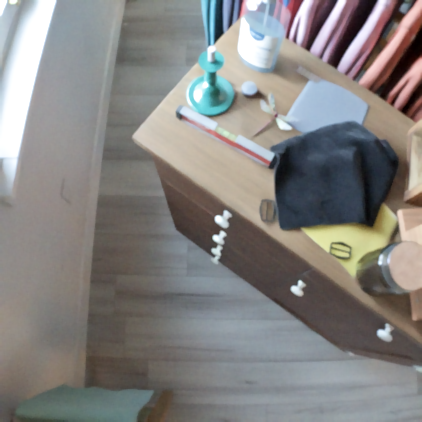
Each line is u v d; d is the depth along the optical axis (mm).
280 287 1188
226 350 1558
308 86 801
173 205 1192
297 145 738
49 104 1152
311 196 725
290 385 1524
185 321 1586
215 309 1601
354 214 704
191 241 1674
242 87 781
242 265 1292
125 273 1632
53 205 1230
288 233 717
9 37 938
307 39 866
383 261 577
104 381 1512
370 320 832
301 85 802
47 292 1183
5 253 910
